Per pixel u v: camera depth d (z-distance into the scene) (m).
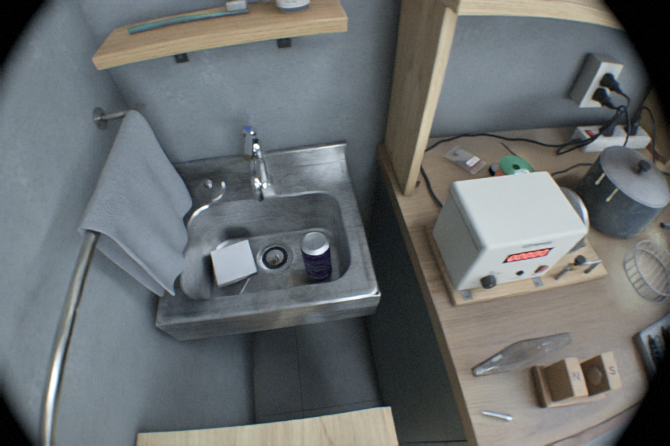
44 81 0.348
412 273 0.627
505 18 0.519
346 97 0.623
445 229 0.503
